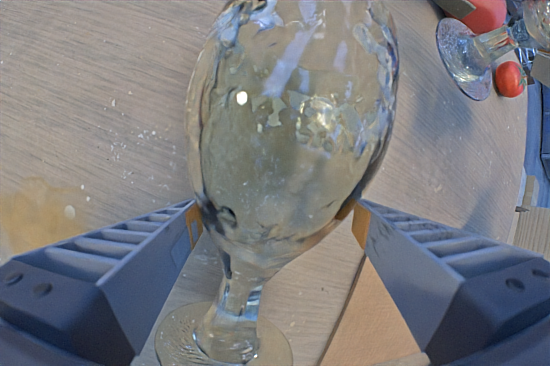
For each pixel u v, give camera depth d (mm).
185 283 135
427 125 179
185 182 131
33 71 94
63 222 110
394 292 58
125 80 115
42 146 102
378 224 74
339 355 170
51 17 92
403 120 170
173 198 130
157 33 117
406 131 171
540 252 402
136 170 122
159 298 56
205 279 138
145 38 115
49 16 91
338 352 169
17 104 93
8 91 89
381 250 70
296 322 158
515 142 250
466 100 198
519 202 1236
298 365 164
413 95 172
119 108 116
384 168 167
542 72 71
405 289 53
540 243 410
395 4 163
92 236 55
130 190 122
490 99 217
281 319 155
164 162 127
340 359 171
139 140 121
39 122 100
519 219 502
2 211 94
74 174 111
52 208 107
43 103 100
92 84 109
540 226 423
